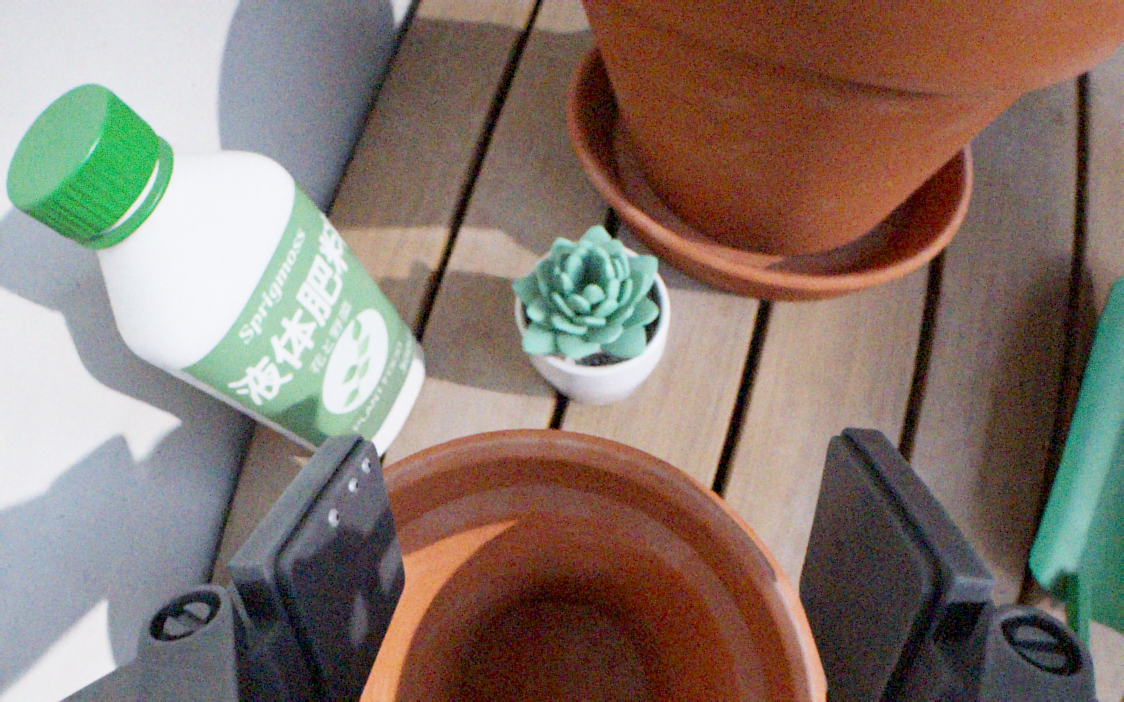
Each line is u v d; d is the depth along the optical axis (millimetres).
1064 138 122
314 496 81
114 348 190
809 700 99
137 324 127
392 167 228
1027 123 127
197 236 112
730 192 145
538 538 155
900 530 55
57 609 215
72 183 84
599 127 183
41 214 90
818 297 170
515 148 209
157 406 221
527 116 205
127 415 209
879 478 62
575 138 175
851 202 127
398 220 230
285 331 149
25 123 118
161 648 67
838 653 74
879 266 149
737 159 126
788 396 190
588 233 166
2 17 93
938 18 50
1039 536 144
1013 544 164
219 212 112
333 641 85
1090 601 150
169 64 144
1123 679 150
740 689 127
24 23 98
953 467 170
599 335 166
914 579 52
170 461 241
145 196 98
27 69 108
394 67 220
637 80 120
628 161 188
